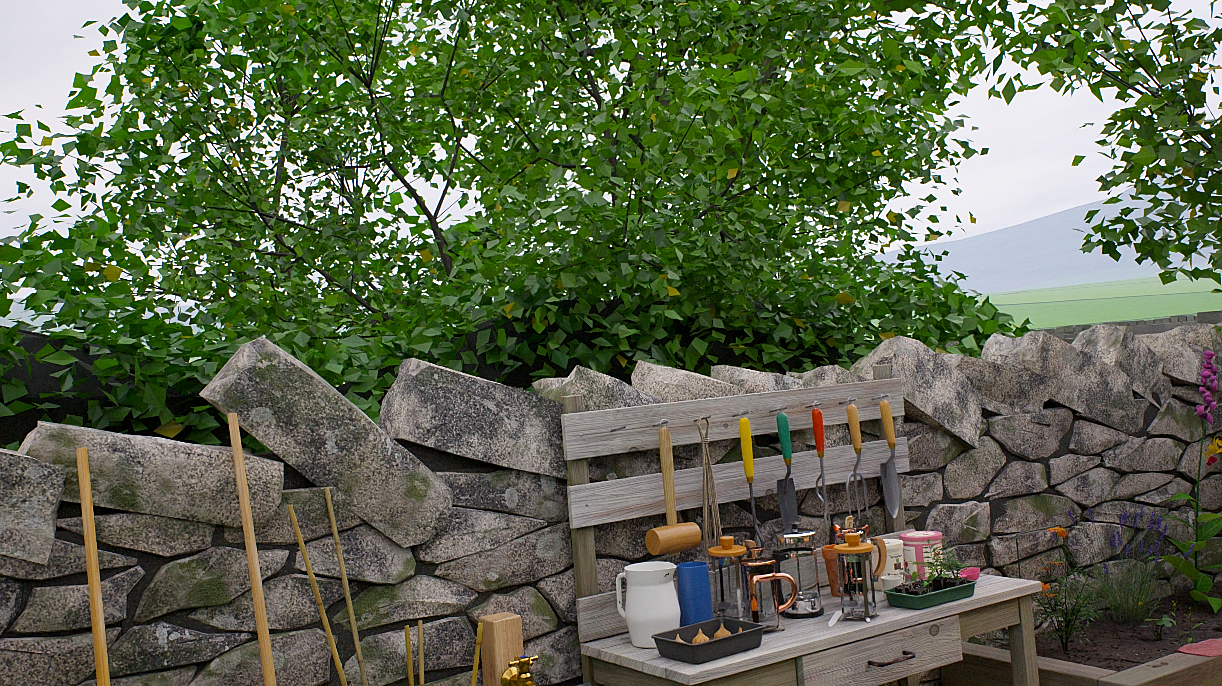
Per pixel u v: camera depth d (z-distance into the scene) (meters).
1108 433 3.938
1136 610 3.621
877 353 3.441
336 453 2.478
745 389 3.072
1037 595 3.685
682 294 4.319
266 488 2.381
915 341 3.457
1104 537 3.878
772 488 3.066
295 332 4.186
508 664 2.525
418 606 2.577
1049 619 3.730
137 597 2.280
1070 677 3.075
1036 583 2.999
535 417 2.747
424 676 2.589
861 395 3.258
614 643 2.711
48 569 2.186
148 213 4.520
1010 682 3.230
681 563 2.802
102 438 2.243
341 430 2.481
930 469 3.480
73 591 2.202
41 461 2.164
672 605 2.644
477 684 2.650
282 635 2.412
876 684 2.683
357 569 2.495
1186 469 4.150
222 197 6.077
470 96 5.673
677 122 3.675
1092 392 3.893
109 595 2.234
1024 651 2.988
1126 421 3.995
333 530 2.455
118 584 2.245
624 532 2.873
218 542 2.367
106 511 2.284
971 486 3.567
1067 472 3.808
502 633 2.586
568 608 2.773
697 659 2.462
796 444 3.178
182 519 2.324
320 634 2.456
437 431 2.619
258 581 2.288
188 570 2.312
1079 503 3.838
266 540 2.413
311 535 2.456
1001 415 3.664
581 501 2.749
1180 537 4.121
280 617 2.414
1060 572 3.774
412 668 2.424
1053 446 3.796
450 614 2.630
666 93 4.893
